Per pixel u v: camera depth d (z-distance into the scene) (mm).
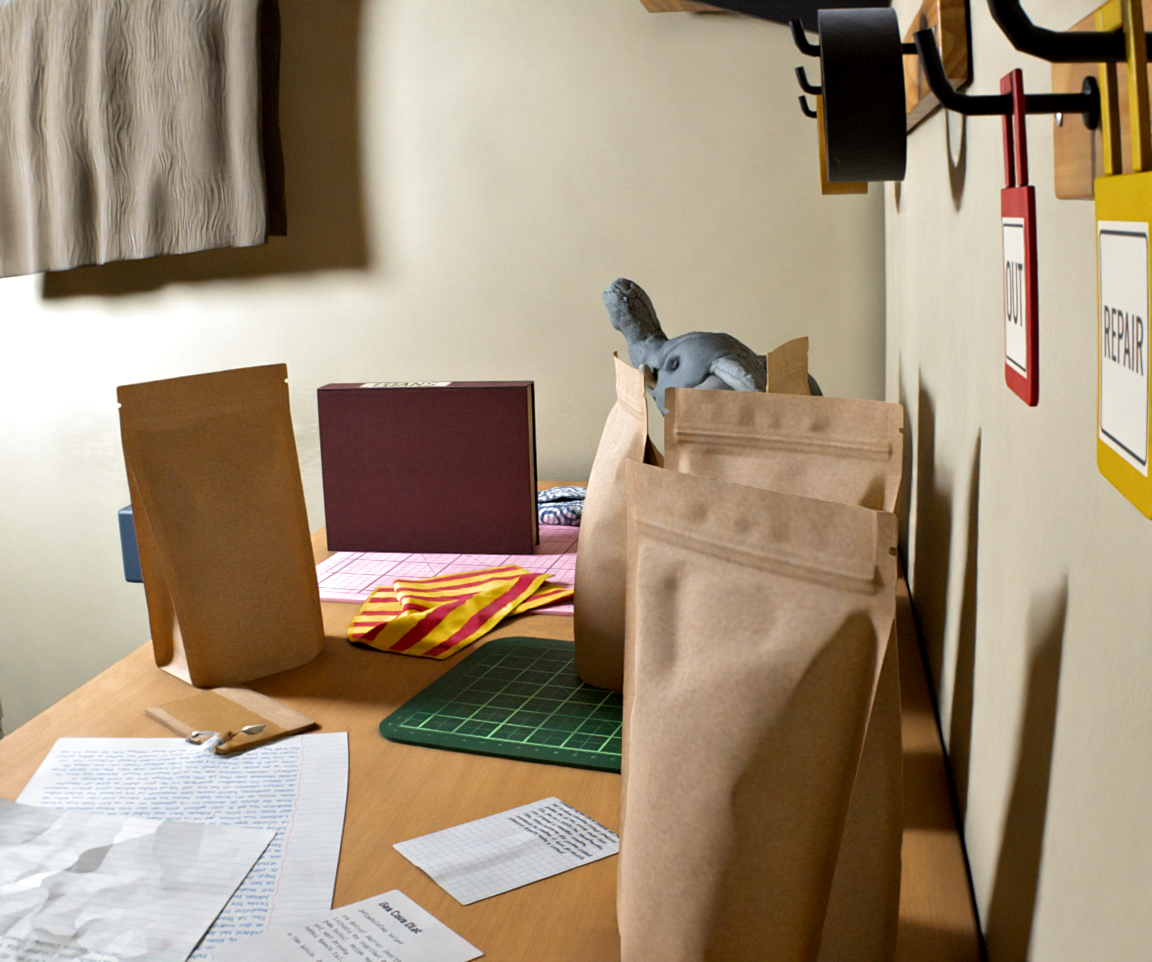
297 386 1708
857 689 468
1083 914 357
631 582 570
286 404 1005
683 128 1540
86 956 554
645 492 551
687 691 508
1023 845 474
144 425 918
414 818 712
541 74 1560
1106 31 189
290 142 1642
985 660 619
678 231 1567
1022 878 470
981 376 654
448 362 1659
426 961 561
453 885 632
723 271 1566
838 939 508
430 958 564
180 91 1558
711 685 498
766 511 489
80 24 1572
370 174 1630
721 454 748
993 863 548
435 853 668
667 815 510
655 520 547
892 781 491
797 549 480
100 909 598
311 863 657
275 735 826
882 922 520
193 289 1711
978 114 306
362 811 721
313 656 985
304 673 954
